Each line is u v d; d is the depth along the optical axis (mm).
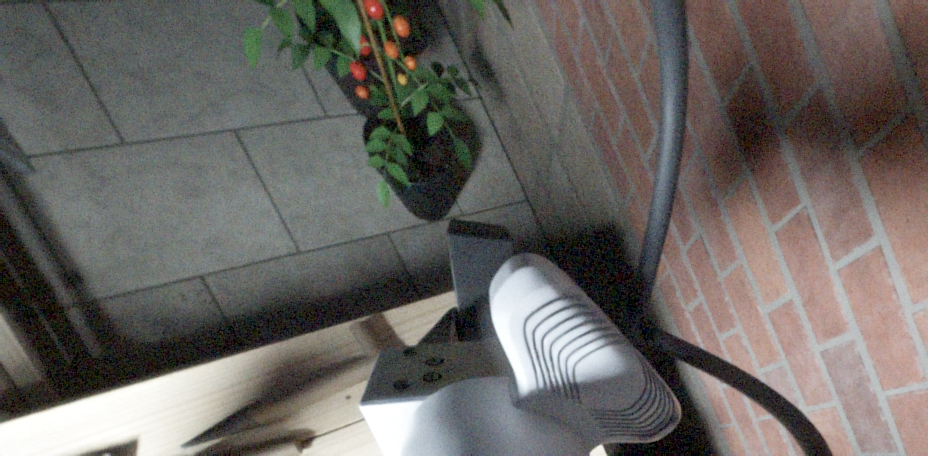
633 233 937
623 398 126
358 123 1285
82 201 1050
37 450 399
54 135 1038
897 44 377
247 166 1178
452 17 1322
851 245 499
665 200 103
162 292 1099
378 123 1118
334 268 1243
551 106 1007
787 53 464
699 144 640
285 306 1194
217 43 1167
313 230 1227
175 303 1107
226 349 1141
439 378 149
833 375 610
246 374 461
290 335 1195
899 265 460
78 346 1035
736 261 685
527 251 1458
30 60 1029
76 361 1033
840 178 475
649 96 689
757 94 517
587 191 1038
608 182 933
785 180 537
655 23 75
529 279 91
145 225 1092
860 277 505
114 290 1064
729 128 579
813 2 418
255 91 1194
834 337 580
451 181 1210
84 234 1048
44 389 782
